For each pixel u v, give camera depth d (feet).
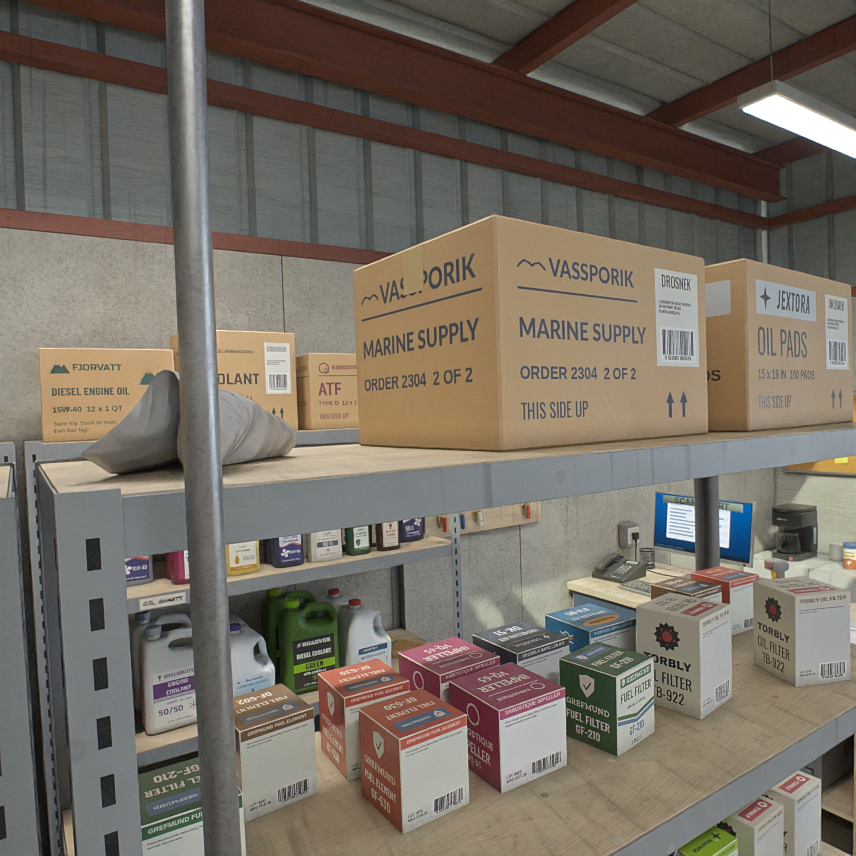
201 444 1.199
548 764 2.683
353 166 8.594
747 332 2.999
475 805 2.485
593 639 3.420
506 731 2.561
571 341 2.421
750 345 3.013
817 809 4.020
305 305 7.992
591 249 2.486
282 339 6.602
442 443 2.485
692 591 3.995
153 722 5.913
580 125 10.247
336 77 7.985
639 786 2.566
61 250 6.536
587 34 9.196
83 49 6.629
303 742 2.561
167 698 5.984
